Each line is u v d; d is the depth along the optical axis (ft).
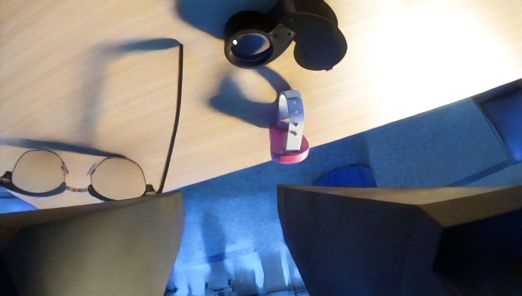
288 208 0.299
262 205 8.341
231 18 0.603
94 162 0.915
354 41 0.710
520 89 3.382
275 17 0.572
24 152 0.815
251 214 8.712
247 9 0.603
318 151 6.623
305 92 0.828
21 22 0.507
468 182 10.491
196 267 12.413
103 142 0.848
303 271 0.270
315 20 0.545
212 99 0.792
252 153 1.017
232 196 7.624
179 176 1.057
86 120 0.766
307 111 0.893
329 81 0.808
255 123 0.897
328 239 0.212
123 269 0.195
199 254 10.999
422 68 0.819
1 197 1.318
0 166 0.843
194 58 0.679
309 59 0.625
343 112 0.924
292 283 19.249
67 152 0.853
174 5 0.567
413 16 0.668
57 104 0.701
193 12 0.587
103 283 0.168
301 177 7.432
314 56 0.619
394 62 0.785
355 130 1.012
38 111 0.704
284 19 0.541
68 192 1.029
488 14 0.677
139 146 0.891
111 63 0.644
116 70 0.662
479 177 10.379
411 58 0.781
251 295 20.199
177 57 0.668
